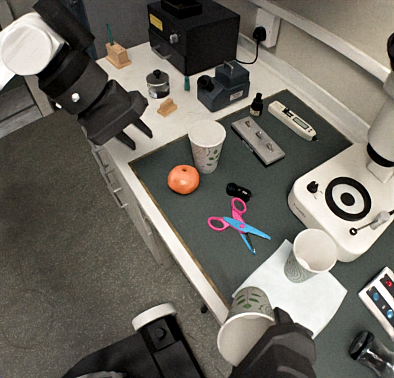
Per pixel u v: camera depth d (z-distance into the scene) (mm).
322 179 599
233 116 791
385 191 583
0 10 1319
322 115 806
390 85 337
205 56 862
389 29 546
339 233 527
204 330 1246
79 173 1735
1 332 1178
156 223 605
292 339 246
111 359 1017
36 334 1192
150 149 720
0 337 1164
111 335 1218
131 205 1024
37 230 1507
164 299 1325
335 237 524
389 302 493
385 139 383
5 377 1059
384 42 574
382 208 559
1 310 1241
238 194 626
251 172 683
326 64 758
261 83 883
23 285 1325
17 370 1085
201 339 1222
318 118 798
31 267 1384
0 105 1904
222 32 826
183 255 566
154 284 1365
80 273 1381
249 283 534
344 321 488
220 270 550
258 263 558
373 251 568
